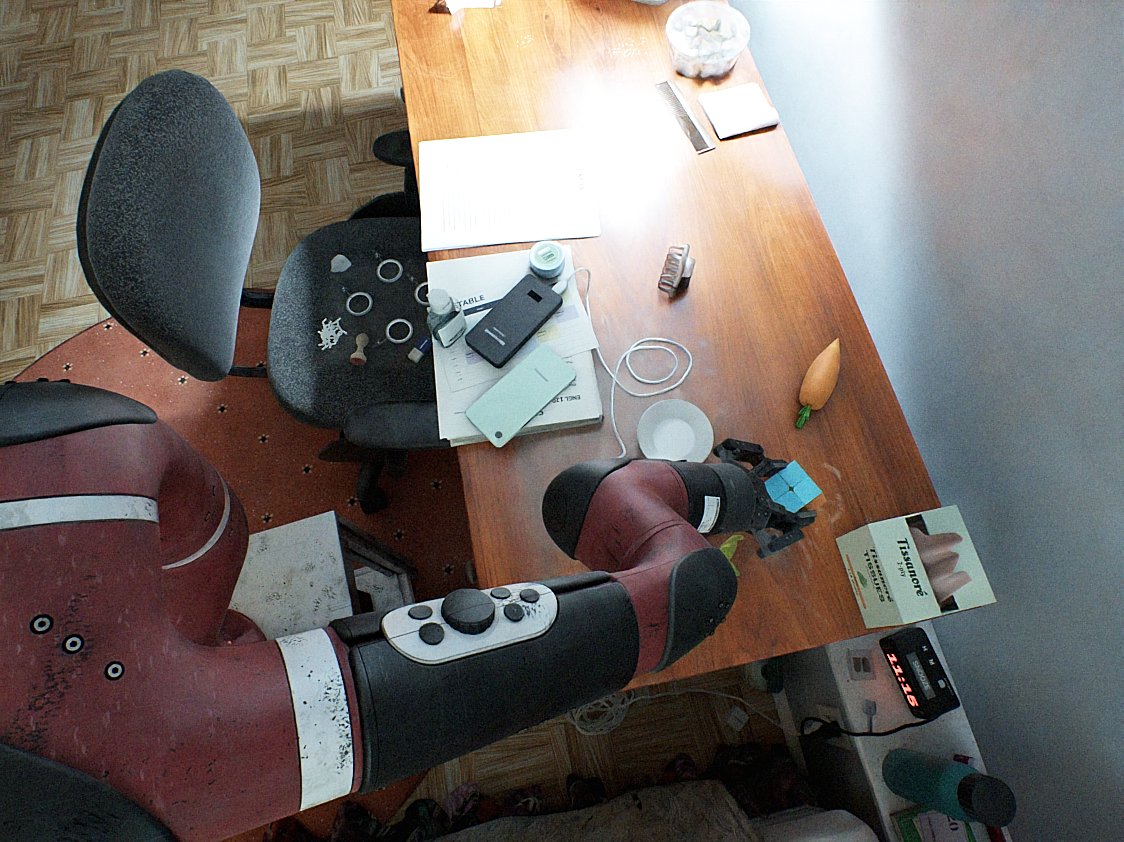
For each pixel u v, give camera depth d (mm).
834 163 1157
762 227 1045
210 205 1099
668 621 447
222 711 304
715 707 1465
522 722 386
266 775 305
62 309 1849
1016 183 768
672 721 1455
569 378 905
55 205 1984
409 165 1333
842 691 1088
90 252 881
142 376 1764
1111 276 669
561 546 587
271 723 310
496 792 1405
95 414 320
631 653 425
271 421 1714
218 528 581
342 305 1355
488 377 916
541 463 904
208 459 1677
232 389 1748
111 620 293
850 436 916
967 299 891
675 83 1154
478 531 870
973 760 988
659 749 1434
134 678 292
